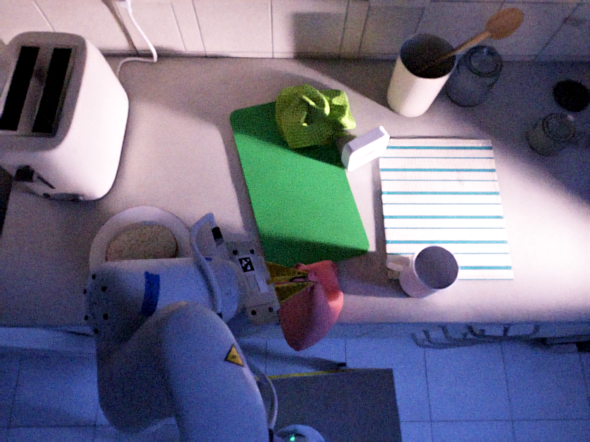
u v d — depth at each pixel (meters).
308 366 1.656
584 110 0.986
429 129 0.959
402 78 0.867
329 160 0.924
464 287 0.852
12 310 0.814
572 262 0.875
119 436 1.563
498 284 0.856
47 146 0.711
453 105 0.980
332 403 0.907
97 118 0.796
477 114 0.975
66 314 0.814
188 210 0.885
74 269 0.841
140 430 0.374
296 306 0.690
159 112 0.952
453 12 0.884
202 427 0.297
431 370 1.665
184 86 0.975
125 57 0.994
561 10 0.881
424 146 0.941
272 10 0.875
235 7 0.867
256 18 0.894
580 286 0.860
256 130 0.941
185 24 0.909
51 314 0.813
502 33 0.772
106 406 0.367
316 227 0.877
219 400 0.311
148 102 0.959
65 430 1.564
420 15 0.891
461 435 1.597
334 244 0.867
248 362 0.472
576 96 0.983
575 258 0.878
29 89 0.741
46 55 0.764
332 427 0.893
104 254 0.838
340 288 0.820
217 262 0.464
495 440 1.595
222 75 0.987
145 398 0.337
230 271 0.463
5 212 0.911
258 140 0.933
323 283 0.824
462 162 0.932
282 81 0.986
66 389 1.606
